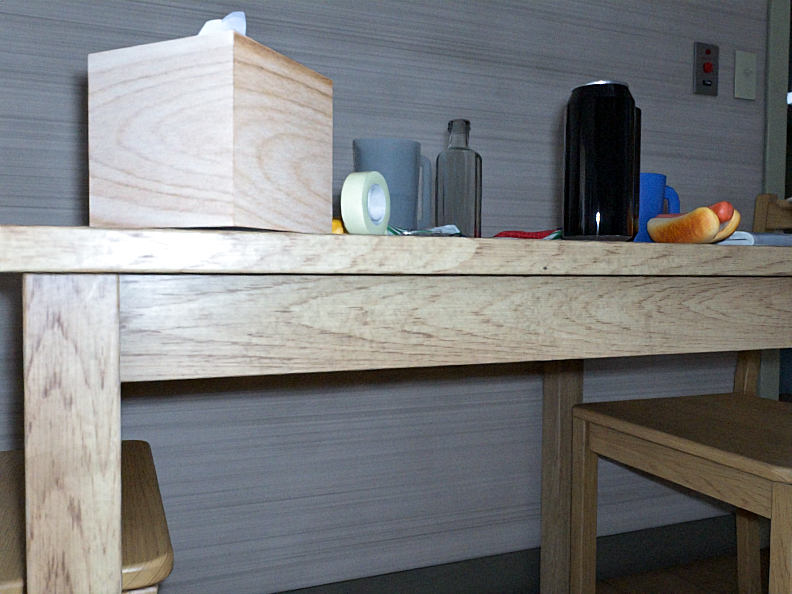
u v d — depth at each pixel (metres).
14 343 1.123
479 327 0.610
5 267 0.434
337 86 1.311
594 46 1.531
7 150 1.108
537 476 1.520
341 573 1.354
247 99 0.496
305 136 0.568
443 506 1.434
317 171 0.587
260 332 0.536
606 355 0.664
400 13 1.354
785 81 1.741
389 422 1.380
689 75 1.638
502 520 1.490
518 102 1.463
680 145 1.636
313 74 0.577
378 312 0.573
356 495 1.359
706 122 1.663
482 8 1.422
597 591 1.535
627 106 0.644
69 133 1.141
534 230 1.491
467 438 1.449
